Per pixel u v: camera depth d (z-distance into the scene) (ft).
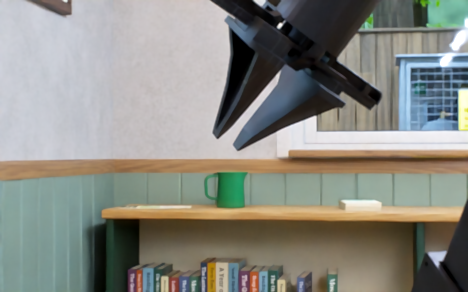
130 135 9.858
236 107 2.162
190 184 9.741
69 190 8.465
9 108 7.141
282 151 9.590
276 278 9.032
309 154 9.387
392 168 9.417
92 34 9.188
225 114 2.227
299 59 2.141
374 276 9.394
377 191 9.446
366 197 9.462
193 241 9.680
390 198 9.425
